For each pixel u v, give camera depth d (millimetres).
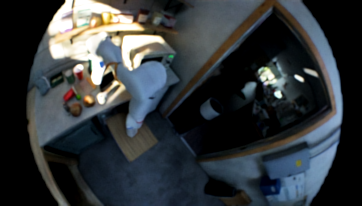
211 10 648
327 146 268
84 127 586
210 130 2329
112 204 772
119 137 730
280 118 3342
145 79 224
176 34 984
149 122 1676
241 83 3926
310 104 2211
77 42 440
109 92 685
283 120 3327
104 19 390
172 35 1021
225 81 4233
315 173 355
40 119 239
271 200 869
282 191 732
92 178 817
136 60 718
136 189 1065
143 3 567
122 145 715
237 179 1262
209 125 2390
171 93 1442
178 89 1320
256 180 1026
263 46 2796
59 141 392
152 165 1362
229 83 4297
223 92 3588
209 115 1223
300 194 480
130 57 766
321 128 349
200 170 1706
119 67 224
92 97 550
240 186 1276
